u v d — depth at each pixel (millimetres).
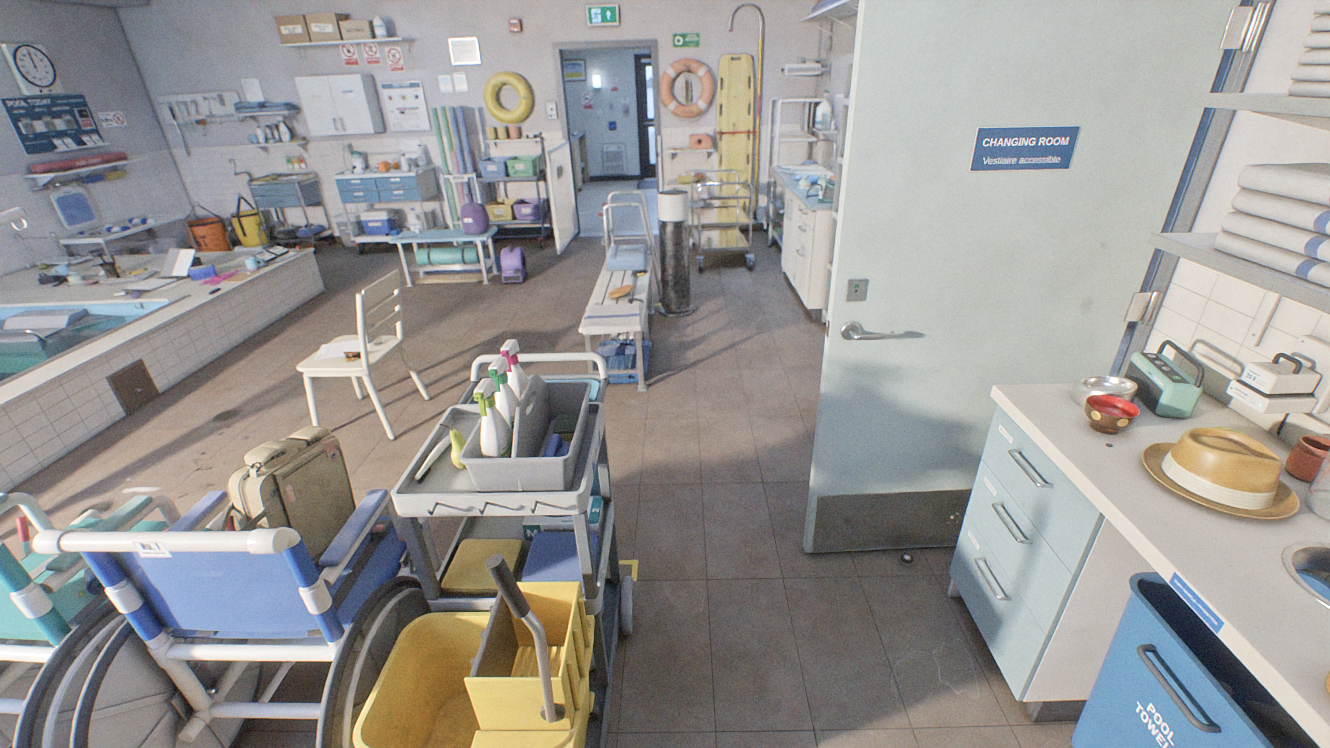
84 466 3018
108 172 5903
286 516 1509
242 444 3173
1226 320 1588
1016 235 1721
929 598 2118
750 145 6553
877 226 1697
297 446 1550
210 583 1319
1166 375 1523
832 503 2202
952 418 2032
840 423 2028
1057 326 1871
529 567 1580
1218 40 1479
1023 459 1601
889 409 2006
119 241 6023
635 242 6778
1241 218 1265
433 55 6200
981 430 2061
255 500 1437
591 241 6881
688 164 6731
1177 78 1522
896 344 1886
